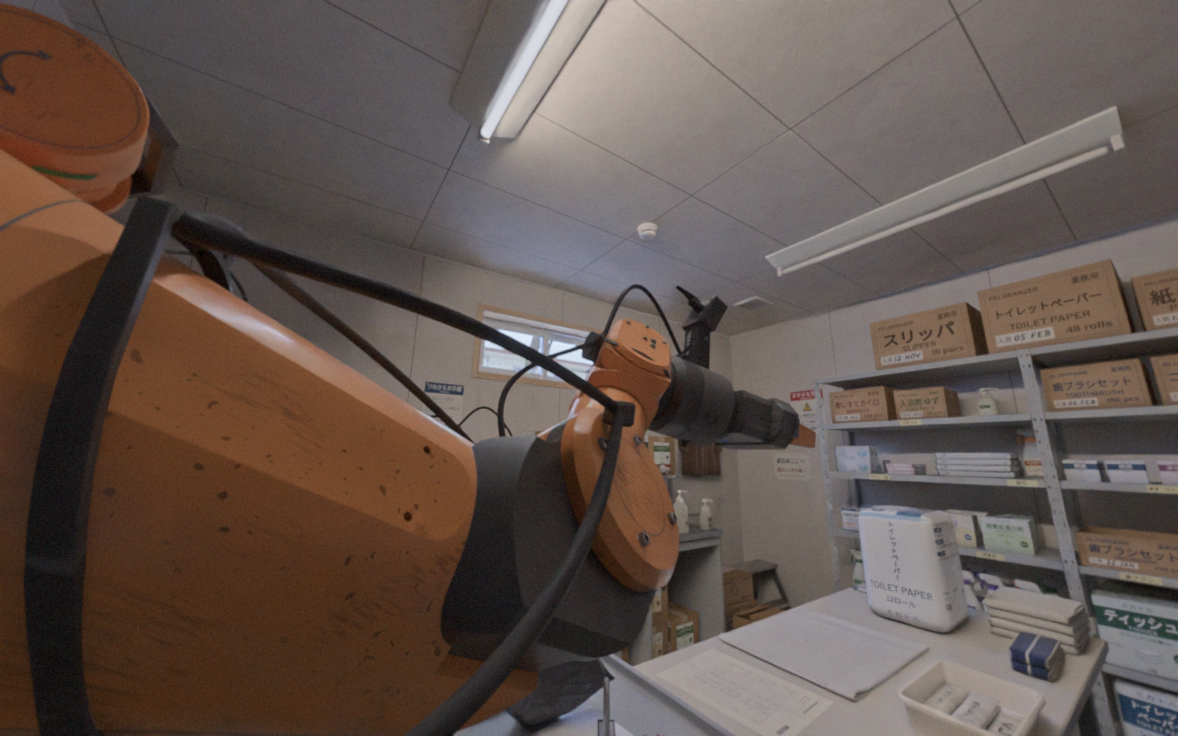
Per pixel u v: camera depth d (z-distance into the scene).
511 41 1.080
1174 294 1.609
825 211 1.875
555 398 2.647
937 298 2.562
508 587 0.104
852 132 1.419
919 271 2.463
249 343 0.087
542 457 0.142
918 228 2.004
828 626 1.183
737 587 2.685
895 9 1.029
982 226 1.981
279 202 1.855
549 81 1.226
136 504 0.065
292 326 1.904
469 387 2.335
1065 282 1.848
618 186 1.718
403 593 0.094
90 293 0.069
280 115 1.375
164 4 1.037
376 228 2.060
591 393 0.158
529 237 2.129
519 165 1.600
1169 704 1.496
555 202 1.831
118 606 0.064
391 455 0.103
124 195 0.270
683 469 3.122
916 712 0.742
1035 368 2.169
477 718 0.113
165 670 0.070
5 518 0.056
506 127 1.376
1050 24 1.060
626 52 1.147
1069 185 1.679
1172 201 1.775
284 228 1.951
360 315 2.076
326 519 0.084
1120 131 1.345
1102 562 1.664
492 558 0.107
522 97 1.256
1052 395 1.851
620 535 0.140
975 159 1.540
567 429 0.162
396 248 2.233
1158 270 1.885
